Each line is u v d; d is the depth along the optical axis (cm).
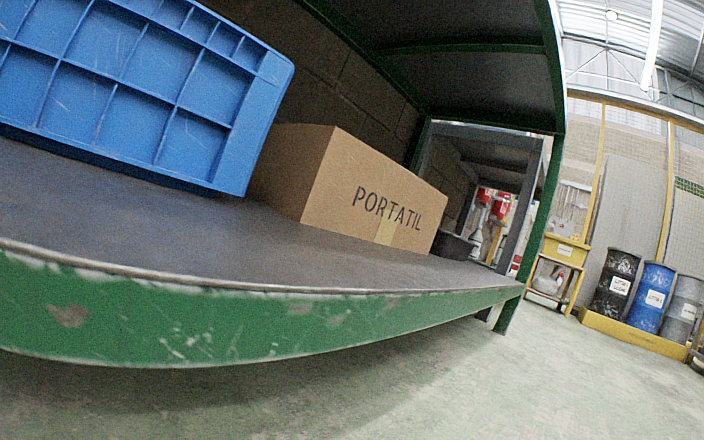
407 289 19.7
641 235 186.2
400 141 130.5
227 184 27.6
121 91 18.2
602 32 485.2
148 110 20.7
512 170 146.4
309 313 13.3
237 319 10.5
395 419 31.3
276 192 43.2
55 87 13.4
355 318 16.2
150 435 15.4
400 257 39.0
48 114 13.7
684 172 355.1
